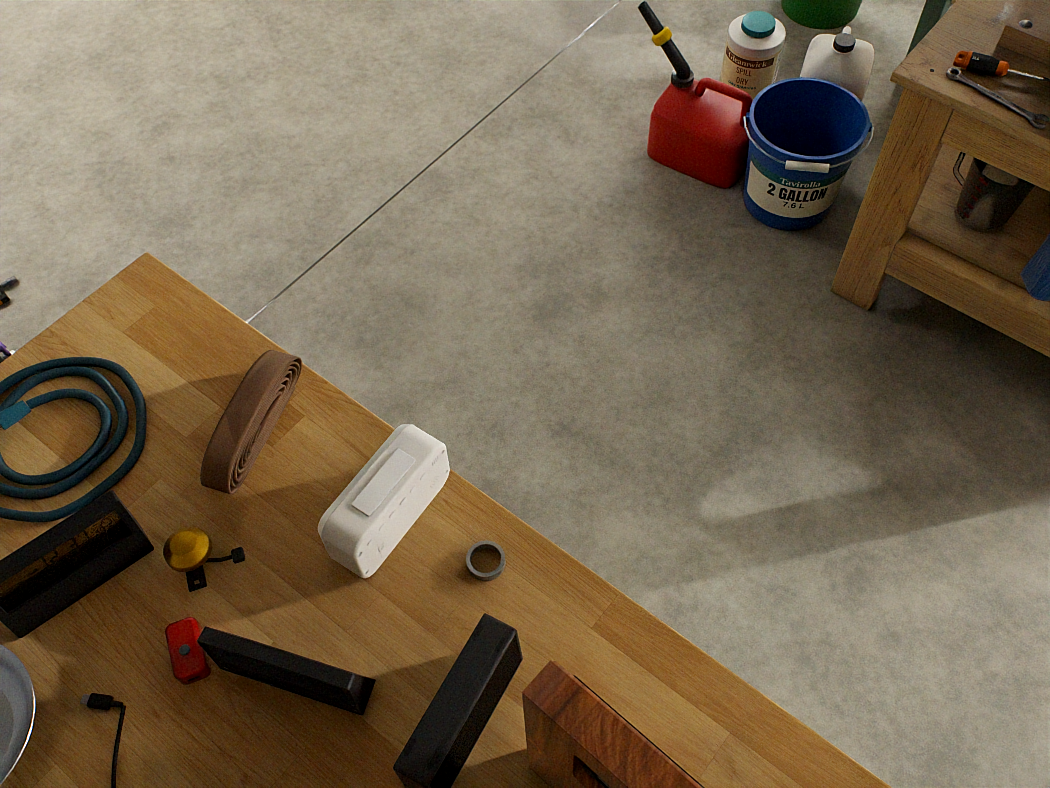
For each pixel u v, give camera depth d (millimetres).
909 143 1794
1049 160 1647
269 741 858
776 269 2222
